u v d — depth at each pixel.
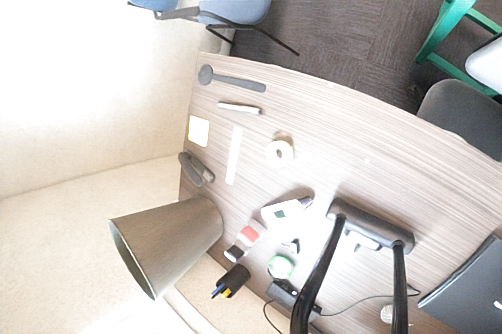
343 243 0.375
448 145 0.224
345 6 0.779
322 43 0.914
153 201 0.875
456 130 0.357
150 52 0.861
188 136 0.605
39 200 0.597
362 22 0.759
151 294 0.412
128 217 0.439
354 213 0.321
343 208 0.333
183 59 1.043
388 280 0.322
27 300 0.287
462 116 0.340
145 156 1.155
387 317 0.312
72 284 0.406
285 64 1.074
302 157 0.394
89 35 0.583
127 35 0.719
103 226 0.646
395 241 0.270
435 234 0.255
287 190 0.433
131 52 0.781
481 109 0.302
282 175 0.432
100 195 0.782
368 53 0.792
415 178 0.268
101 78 0.726
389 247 0.281
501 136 0.274
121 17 0.649
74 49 0.563
